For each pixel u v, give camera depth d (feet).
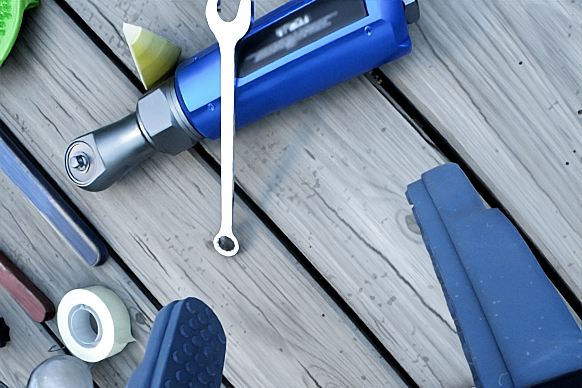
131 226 0.917
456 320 0.195
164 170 0.848
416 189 0.243
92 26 0.793
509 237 0.179
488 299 0.166
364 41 0.558
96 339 0.977
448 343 0.783
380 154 0.711
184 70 0.633
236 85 0.620
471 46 0.610
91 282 1.004
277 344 0.899
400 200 0.727
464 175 0.231
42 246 1.018
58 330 1.092
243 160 0.791
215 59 0.610
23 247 1.040
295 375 0.909
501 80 0.613
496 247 0.179
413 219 0.731
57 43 0.825
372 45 0.563
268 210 0.809
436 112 0.660
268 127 0.755
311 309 0.849
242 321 0.907
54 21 0.810
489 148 0.653
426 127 0.770
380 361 0.841
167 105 0.676
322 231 0.790
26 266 1.057
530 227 0.673
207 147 0.807
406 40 0.567
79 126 0.875
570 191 0.635
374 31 0.545
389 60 0.600
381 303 0.800
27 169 0.916
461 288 0.181
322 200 0.770
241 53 0.594
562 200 0.643
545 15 0.564
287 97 0.647
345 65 0.594
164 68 0.683
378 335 0.826
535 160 0.637
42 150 0.926
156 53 0.633
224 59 0.582
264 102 0.651
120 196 0.901
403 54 0.590
